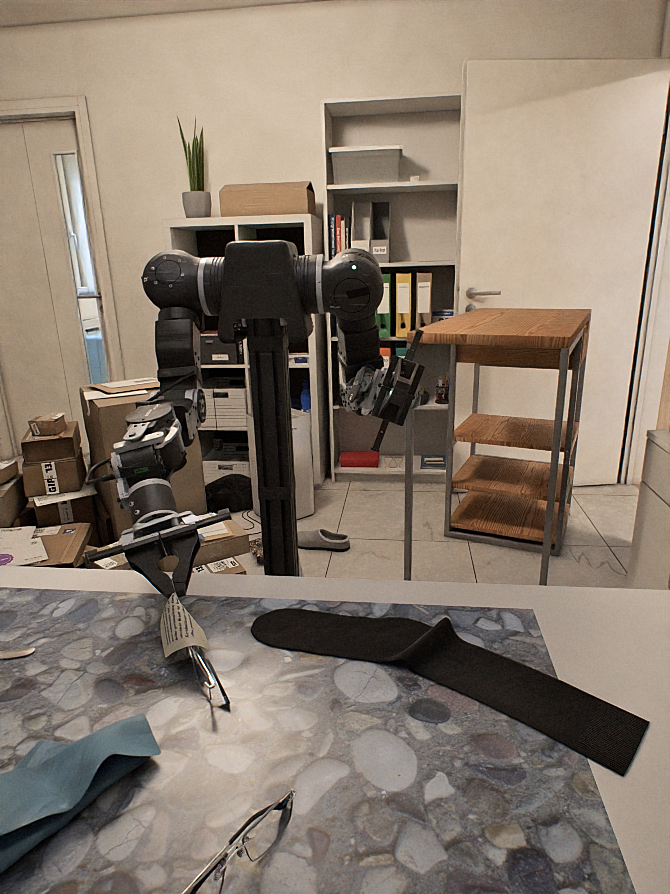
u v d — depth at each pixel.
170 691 0.613
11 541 2.193
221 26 2.984
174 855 0.442
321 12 2.914
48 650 0.685
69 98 3.163
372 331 1.021
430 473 3.276
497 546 2.563
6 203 3.495
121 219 3.341
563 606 0.745
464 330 1.903
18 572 0.866
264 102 3.069
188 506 2.388
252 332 1.007
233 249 0.938
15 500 2.406
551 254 2.810
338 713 0.577
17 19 3.012
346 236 2.970
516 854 0.436
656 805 0.472
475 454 2.976
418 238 3.166
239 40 2.994
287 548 1.142
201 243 3.321
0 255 3.598
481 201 2.713
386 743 0.540
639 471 3.194
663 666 0.632
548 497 1.849
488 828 0.456
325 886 0.417
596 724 0.553
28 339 3.747
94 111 3.180
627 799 0.478
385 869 0.428
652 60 2.586
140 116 3.160
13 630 0.725
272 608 0.757
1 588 0.822
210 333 3.187
